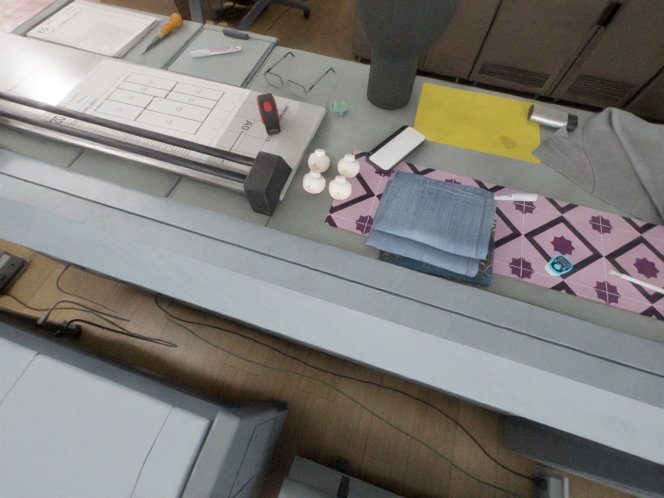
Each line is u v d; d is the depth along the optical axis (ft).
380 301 1.615
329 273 1.691
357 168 1.981
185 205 1.893
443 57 7.295
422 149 2.215
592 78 6.749
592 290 1.727
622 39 5.989
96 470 1.510
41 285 5.288
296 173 2.096
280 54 2.714
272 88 2.501
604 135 2.298
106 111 2.241
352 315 1.614
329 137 2.257
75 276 5.373
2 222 2.017
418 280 1.684
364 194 2.011
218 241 1.767
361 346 1.719
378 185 2.046
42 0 3.062
